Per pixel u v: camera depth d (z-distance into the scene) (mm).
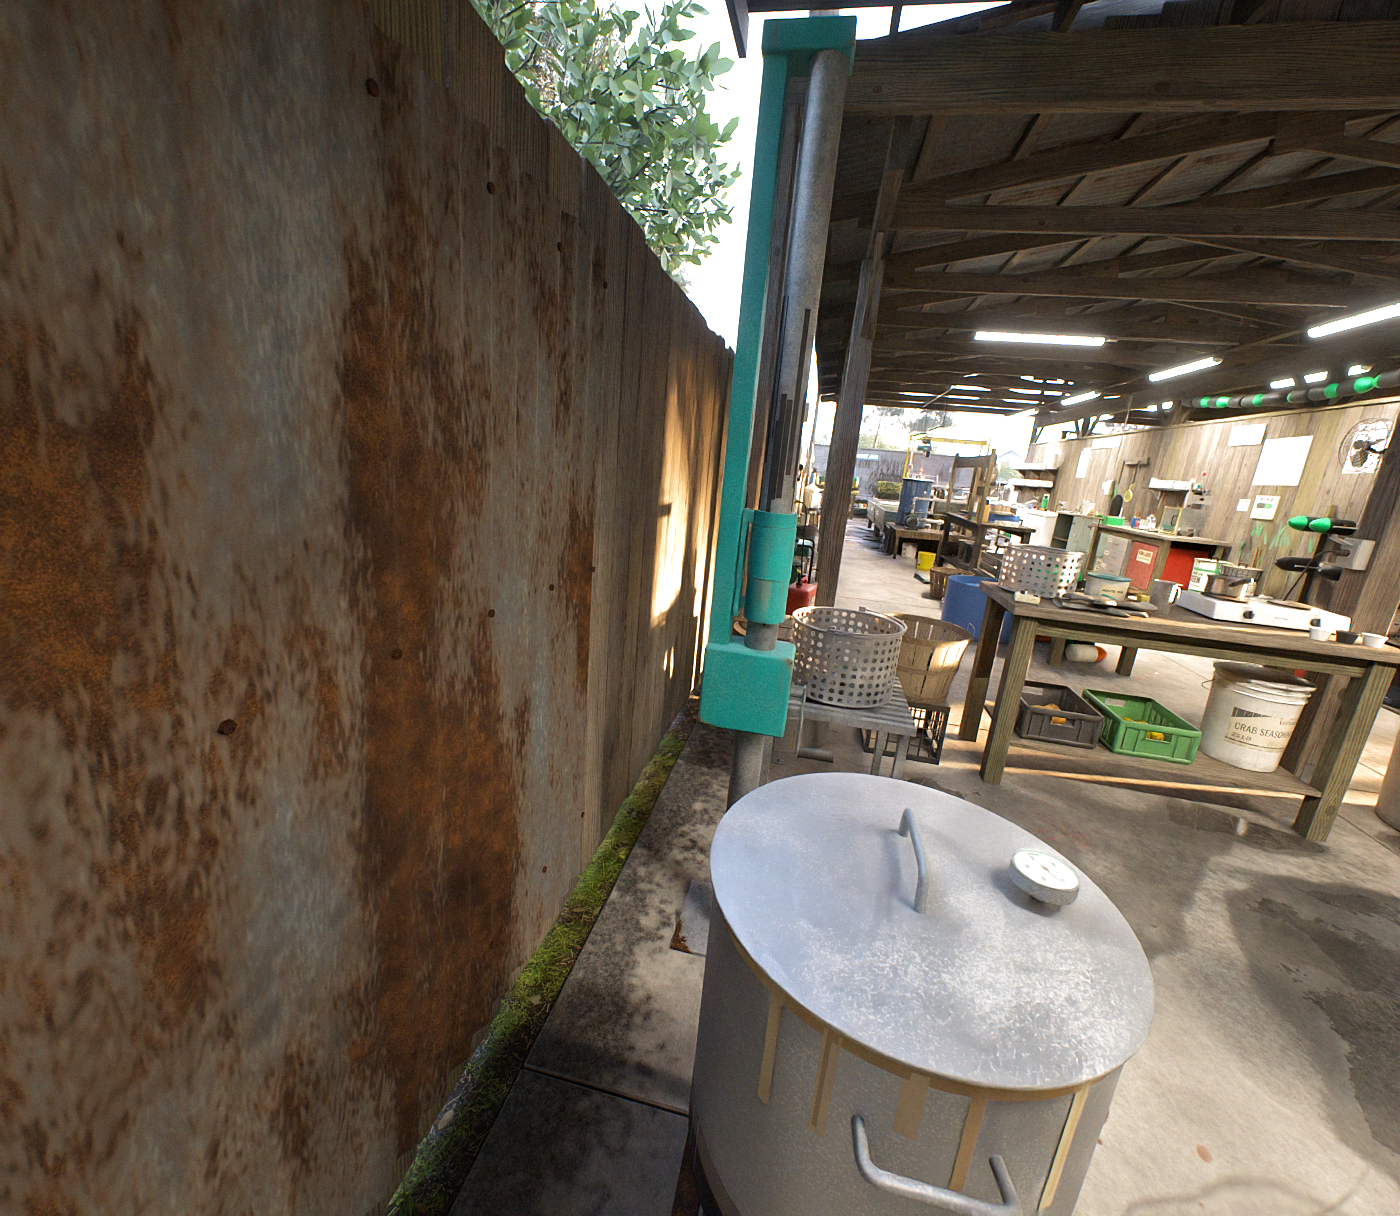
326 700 654
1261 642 2143
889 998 503
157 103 418
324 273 566
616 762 1859
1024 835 763
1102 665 4385
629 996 1365
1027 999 513
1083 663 4391
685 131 6043
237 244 486
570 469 1211
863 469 18118
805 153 1135
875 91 2425
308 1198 736
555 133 1001
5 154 348
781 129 1137
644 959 1469
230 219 480
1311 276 6376
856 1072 485
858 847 689
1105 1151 1134
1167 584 2343
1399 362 7867
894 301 6105
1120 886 1911
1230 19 2229
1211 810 2441
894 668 2016
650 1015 1324
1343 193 4237
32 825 403
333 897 709
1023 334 5909
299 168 533
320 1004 692
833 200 3780
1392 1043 1427
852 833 716
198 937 546
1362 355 5027
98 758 440
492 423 907
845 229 4411
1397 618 4103
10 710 385
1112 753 2422
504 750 1072
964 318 6012
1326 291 4381
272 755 593
